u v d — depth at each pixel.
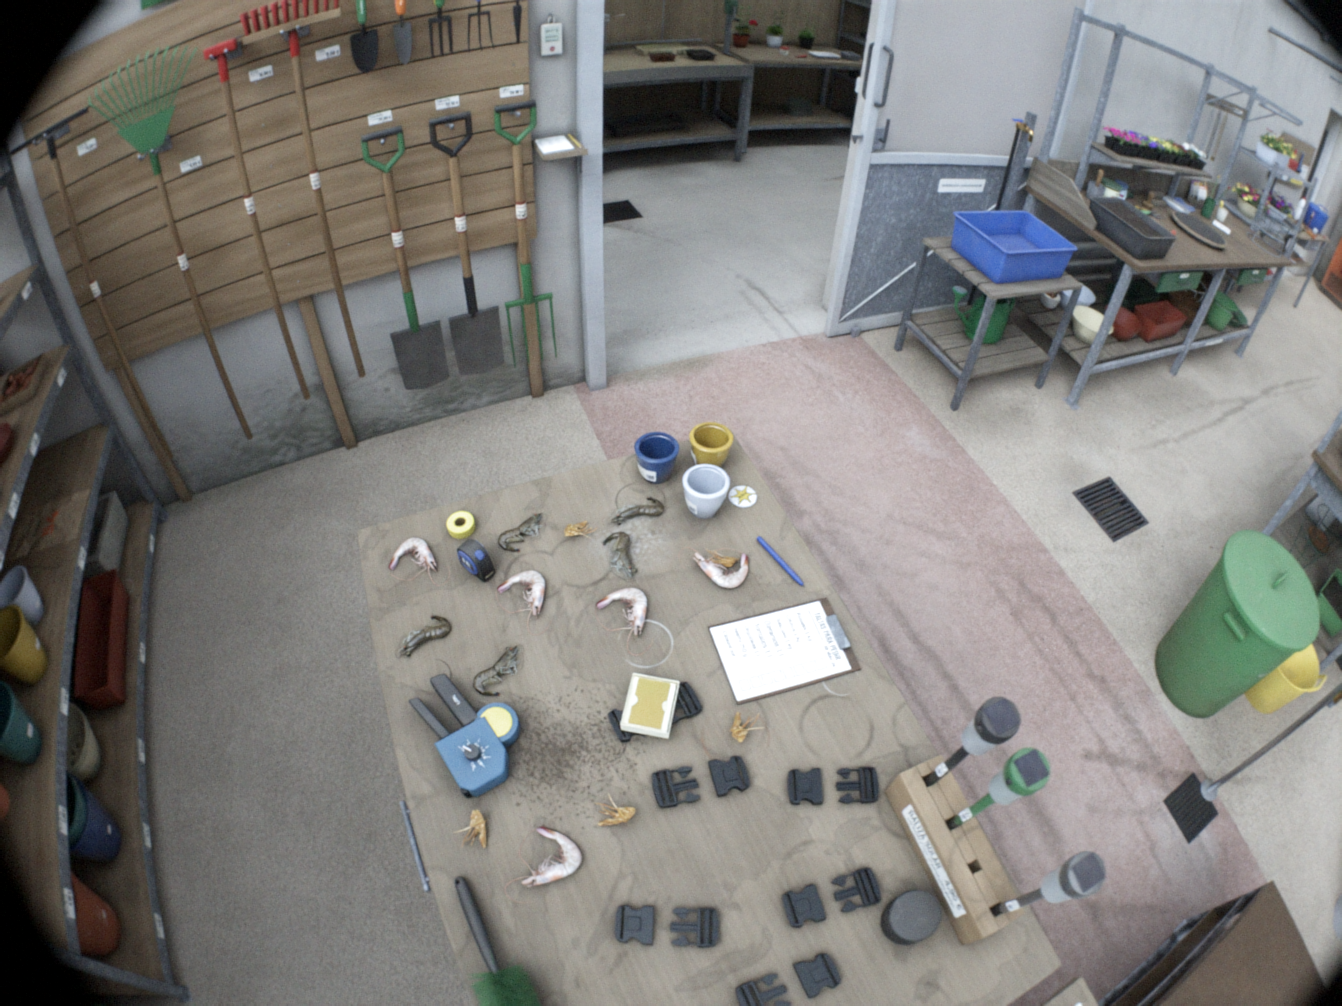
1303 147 3.711
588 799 1.033
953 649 2.233
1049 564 2.493
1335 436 1.972
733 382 3.060
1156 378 3.442
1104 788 1.888
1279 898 1.174
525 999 0.779
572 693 1.154
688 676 1.190
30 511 1.626
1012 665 2.197
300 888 1.546
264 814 1.673
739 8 4.406
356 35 1.483
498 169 2.120
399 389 2.621
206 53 1.242
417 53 1.684
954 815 0.954
